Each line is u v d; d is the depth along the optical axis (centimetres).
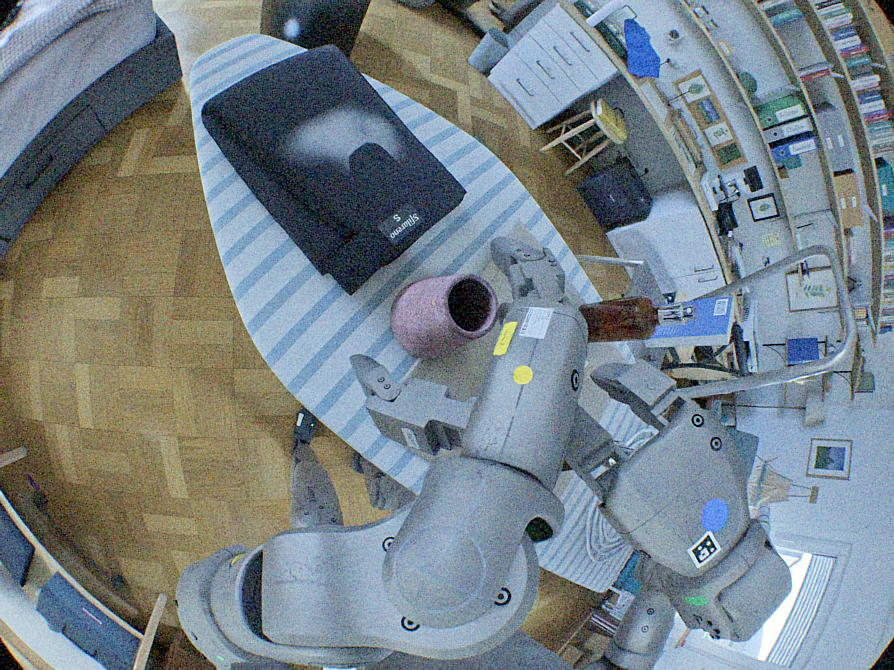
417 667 17.3
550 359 11.1
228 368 92.0
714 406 204.7
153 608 56.4
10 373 35.8
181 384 82.9
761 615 5.1
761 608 5.4
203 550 77.3
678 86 113.9
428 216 27.3
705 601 7.9
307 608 6.1
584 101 167.8
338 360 25.7
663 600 19.3
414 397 14.5
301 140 22.4
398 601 6.5
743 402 235.1
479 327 23.3
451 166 31.9
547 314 12.7
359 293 26.9
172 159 79.5
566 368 10.9
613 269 191.0
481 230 33.1
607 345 42.1
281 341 23.6
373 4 120.2
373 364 17.2
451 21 146.1
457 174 32.2
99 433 62.5
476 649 5.4
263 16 59.4
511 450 10.0
